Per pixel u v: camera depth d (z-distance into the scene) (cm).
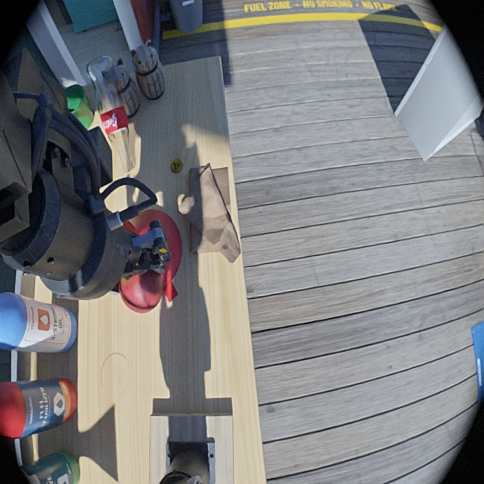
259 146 158.7
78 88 50.2
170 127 52.8
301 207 147.7
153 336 42.4
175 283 44.6
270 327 131.5
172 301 43.8
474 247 138.9
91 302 44.0
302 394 123.0
